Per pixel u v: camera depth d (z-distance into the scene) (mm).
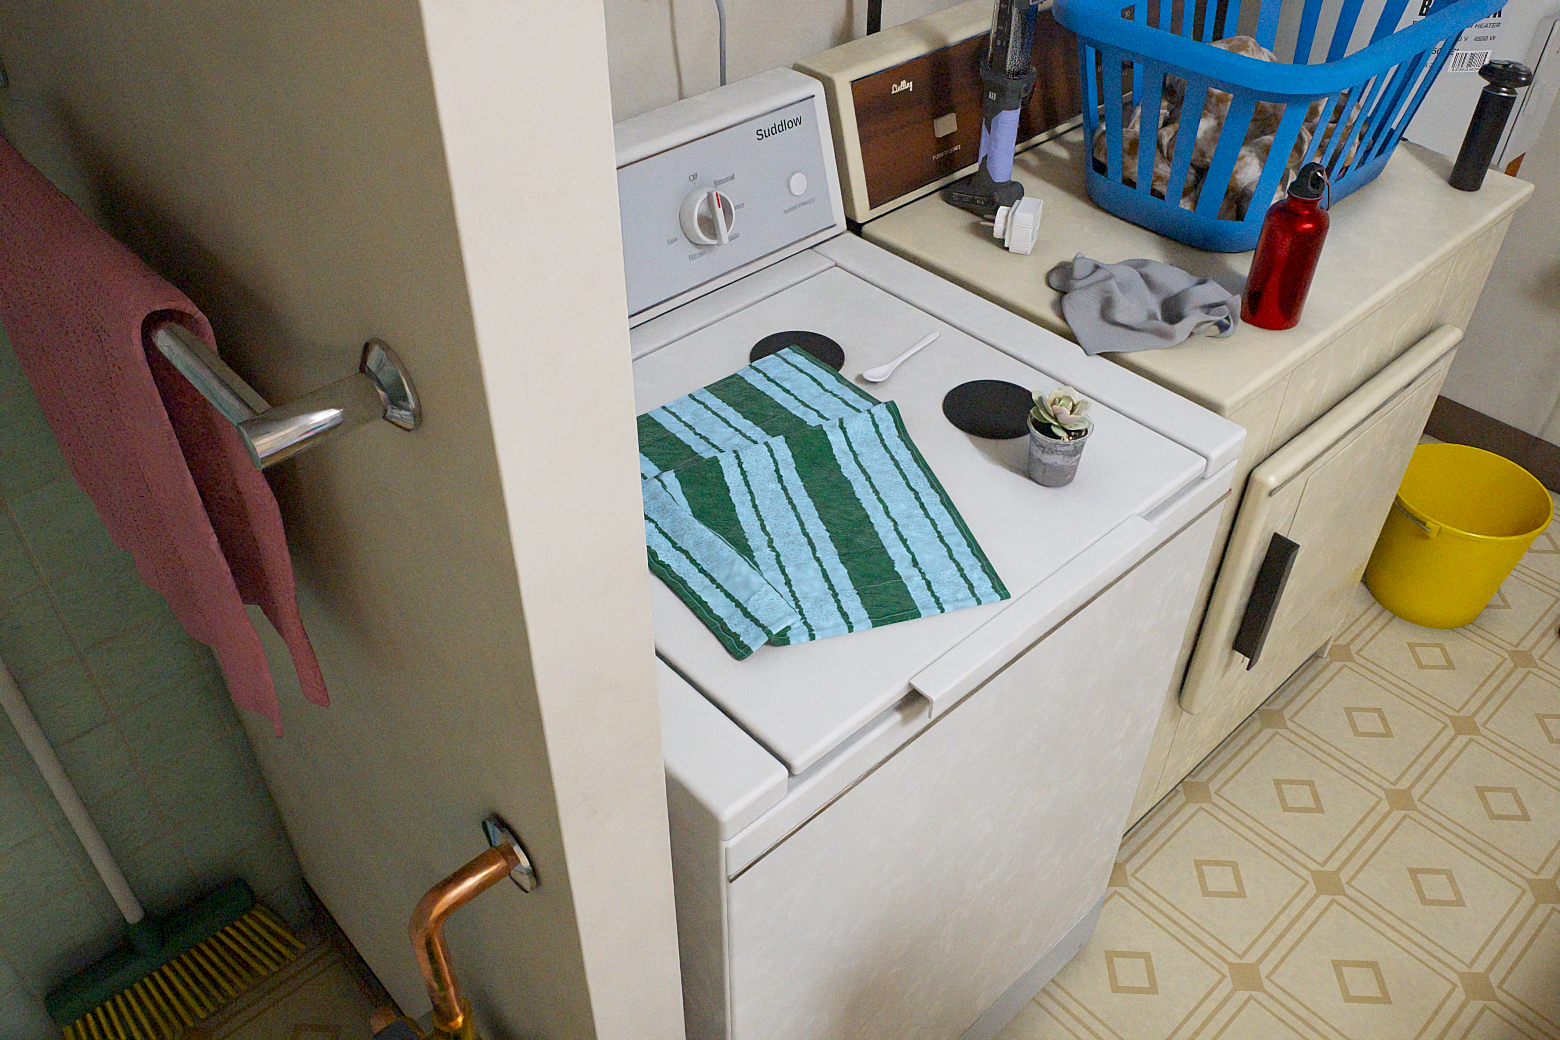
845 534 1113
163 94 710
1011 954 1572
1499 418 2652
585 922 836
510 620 666
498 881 852
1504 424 2646
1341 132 1443
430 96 474
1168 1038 1731
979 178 1554
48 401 910
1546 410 2573
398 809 1098
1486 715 2170
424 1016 1317
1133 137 1526
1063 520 1134
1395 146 1618
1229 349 1347
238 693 887
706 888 971
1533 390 2574
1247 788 2052
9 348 1182
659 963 939
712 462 1164
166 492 760
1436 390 1710
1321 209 1308
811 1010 1189
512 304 543
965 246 1518
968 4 1668
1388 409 1594
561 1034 1011
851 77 1495
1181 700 1688
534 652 666
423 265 547
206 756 1581
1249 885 1914
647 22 1505
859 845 1076
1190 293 1368
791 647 1014
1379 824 1999
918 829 1151
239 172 672
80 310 735
